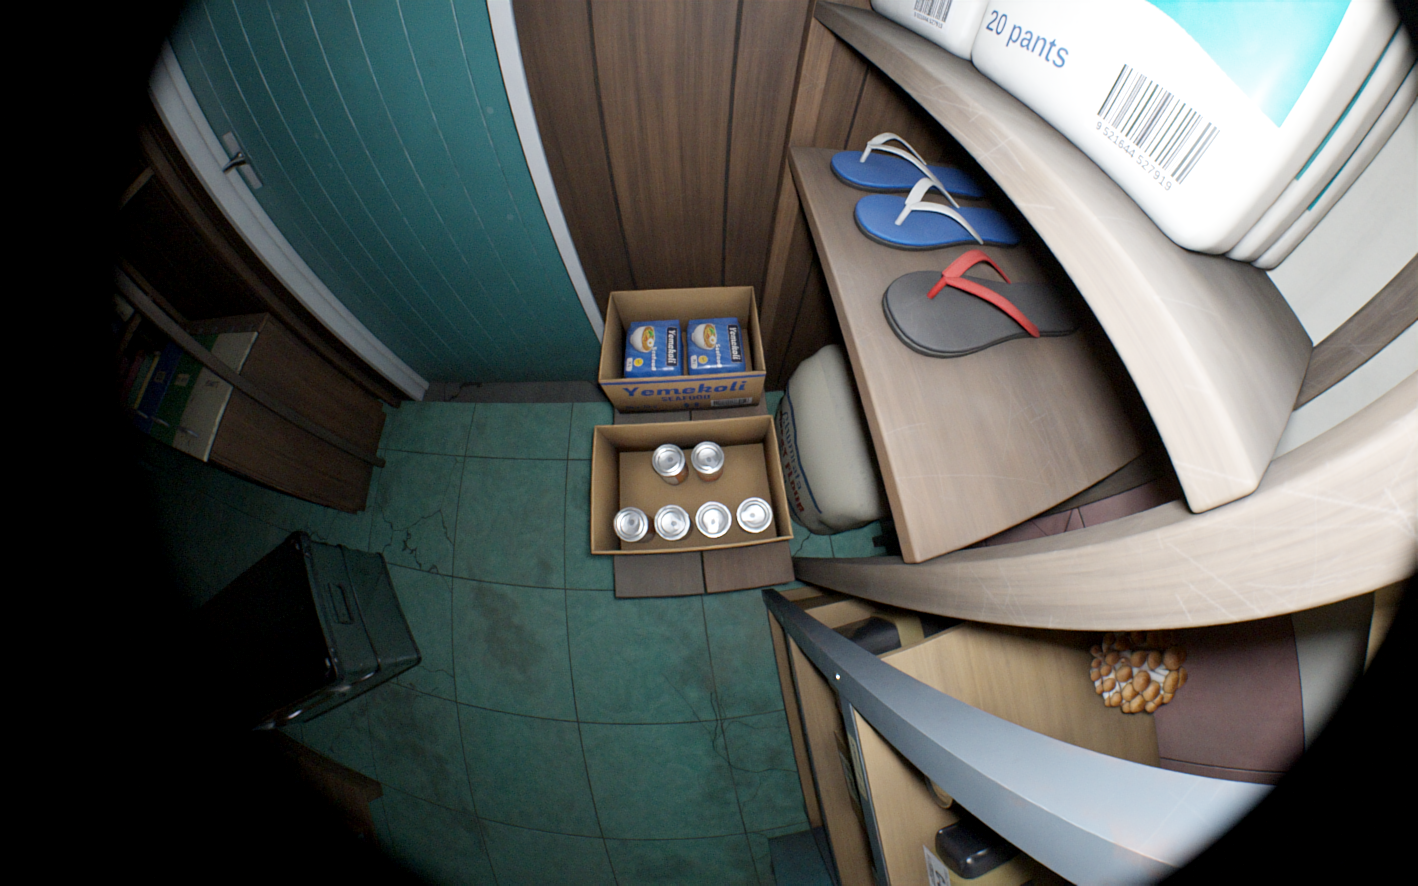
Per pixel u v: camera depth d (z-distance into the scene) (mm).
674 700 624
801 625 402
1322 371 100
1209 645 141
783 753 561
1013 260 408
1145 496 286
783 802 457
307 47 188
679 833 352
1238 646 109
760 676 703
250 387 305
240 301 353
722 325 709
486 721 431
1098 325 367
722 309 748
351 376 695
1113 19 89
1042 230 114
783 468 908
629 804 388
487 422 980
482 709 450
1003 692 209
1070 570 91
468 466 877
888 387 274
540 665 594
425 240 563
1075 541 101
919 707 133
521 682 545
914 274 336
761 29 377
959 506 221
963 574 151
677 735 559
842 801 288
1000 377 295
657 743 533
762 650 751
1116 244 85
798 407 794
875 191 435
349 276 548
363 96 303
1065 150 131
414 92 344
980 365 300
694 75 413
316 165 331
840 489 654
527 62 336
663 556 518
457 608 611
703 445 566
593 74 378
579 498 919
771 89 447
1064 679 210
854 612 523
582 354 1012
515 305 787
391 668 358
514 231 619
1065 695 197
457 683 470
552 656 621
